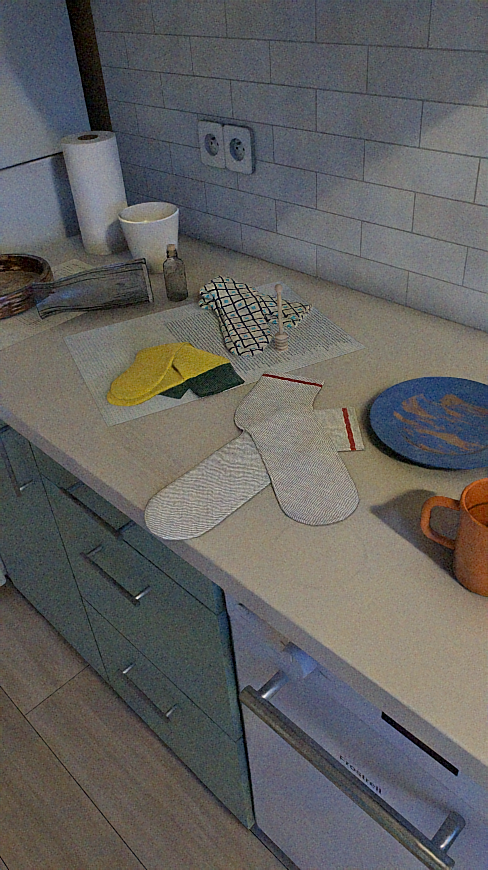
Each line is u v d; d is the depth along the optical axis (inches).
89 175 52.49
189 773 56.78
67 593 55.40
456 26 34.48
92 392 39.23
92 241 55.92
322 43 40.43
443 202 39.69
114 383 39.07
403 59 37.31
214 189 53.41
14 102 53.68
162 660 45.13
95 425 36.57
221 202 53.55
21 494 46.50
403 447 32.38
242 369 40.17
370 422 33.96
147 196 60.18
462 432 33.61
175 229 51.11
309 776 36.99
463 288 41.47
